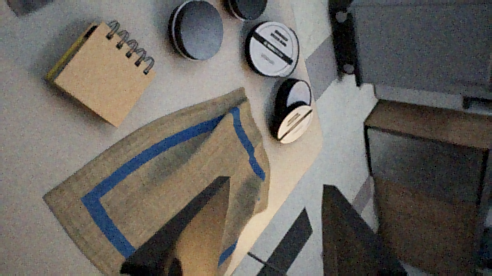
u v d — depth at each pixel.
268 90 0.560
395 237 3.537
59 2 0.308
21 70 0.297
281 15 0.546
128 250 0.418
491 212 2.778
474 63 1.691
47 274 0.351
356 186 2.960
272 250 2.131
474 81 1.747
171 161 0.432
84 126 0.348
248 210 0.556
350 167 2.774
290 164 0.658
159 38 0.391
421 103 2.593
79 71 0.312
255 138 0.552
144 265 0.050
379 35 1.916
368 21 1.903
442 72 1.823
